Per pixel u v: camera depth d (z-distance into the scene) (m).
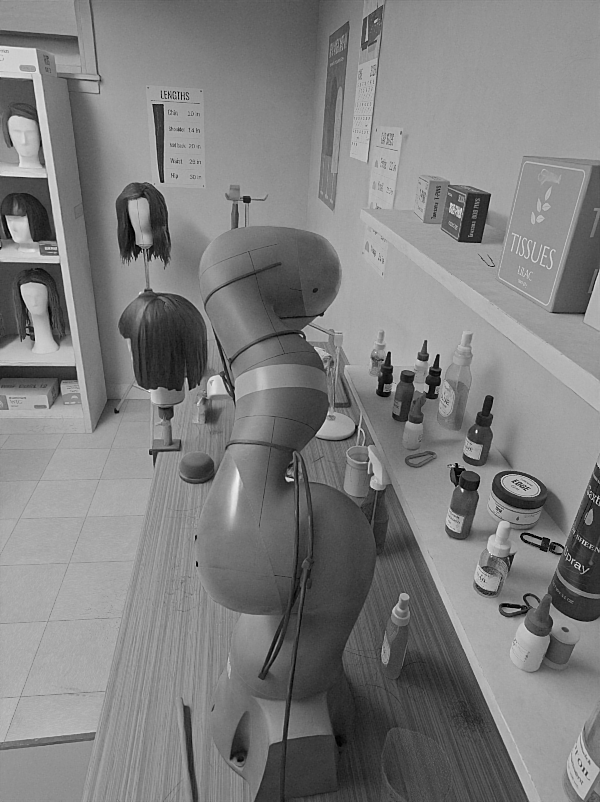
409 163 1.361
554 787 0.442
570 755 0.436
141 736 0.847
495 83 0.915
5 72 2.373
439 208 0.902
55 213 2.662
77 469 2.928
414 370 1.117
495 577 0.598
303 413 0.724
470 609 0.601
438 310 1.171
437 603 1.118
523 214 0.534
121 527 2.542
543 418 0.776
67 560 2.339
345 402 1.853
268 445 0.697
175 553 1.202
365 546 0.686
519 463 0.841
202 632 1.023
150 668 0.951
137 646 0.989
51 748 1.647
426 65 1.240
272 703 0.750
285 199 3.189
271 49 2.831
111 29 2.717
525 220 0.531
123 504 2.690
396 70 1.467
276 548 0.645
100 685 1.842
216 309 0.780
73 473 2.894
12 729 1.697
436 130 1.180
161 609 1.065
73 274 2.871
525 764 0.457
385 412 1.002
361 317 1.872
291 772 0.745
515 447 0.853
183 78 2.849
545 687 0.522
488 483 0.818
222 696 0.835
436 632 1.053
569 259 0.470
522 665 0.532
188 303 1.390
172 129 2.953
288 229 0.813
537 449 0.791
